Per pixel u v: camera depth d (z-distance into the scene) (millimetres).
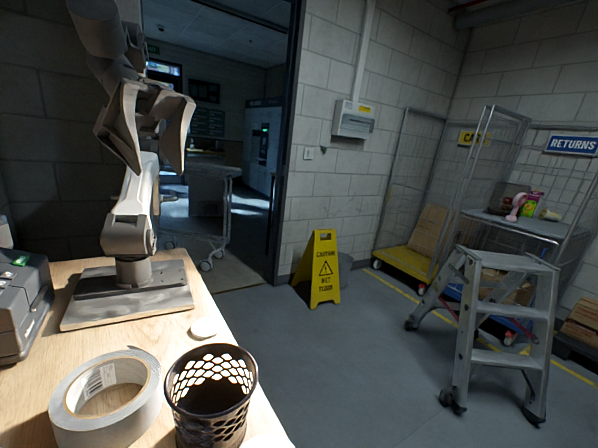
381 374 1579
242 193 5756
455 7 2254
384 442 1215
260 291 2263
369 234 2805
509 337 1888
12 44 1129
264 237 3455
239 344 1674
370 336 1884
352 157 2321
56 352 407
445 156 2853
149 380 330
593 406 1535
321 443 1181
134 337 452
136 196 546
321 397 1393
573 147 2015
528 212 2147
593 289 2025
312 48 1806
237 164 6304
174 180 5843
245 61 5529
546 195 2202
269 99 4953
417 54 2304
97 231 1522
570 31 2007
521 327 1509
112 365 356
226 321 1861
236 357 343
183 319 507
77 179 1396
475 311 1366
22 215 1332
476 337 1948
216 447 284
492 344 1953
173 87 5254
